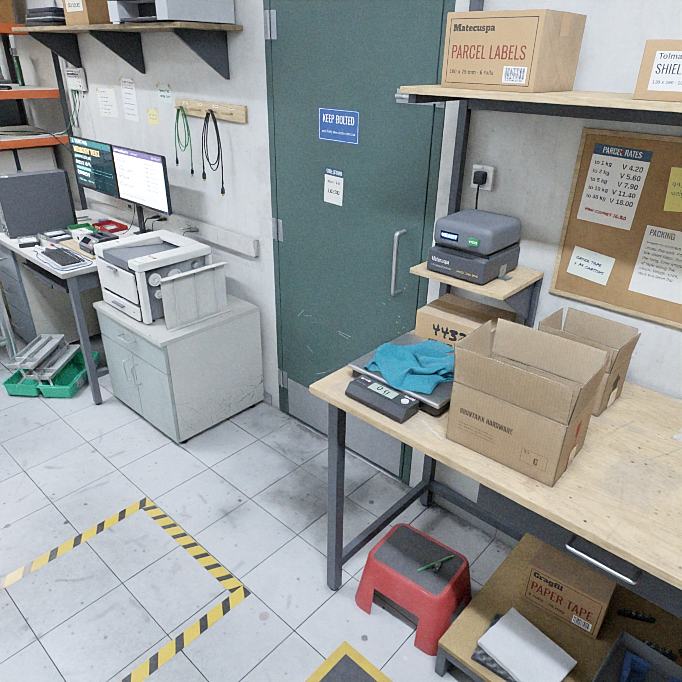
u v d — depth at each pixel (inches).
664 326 61.71
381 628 74.58
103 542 86.67
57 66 132.33
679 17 51.86
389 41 72.87
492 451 52.06
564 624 68.76
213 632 73.59
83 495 95.73
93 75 126.12
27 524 89.64
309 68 83.35
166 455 105.67
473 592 79.90
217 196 109.61
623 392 63.68
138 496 95.78
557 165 63.74
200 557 84.43
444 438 55.30
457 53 54.72
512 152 66.78
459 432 53.89
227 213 109.24
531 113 62.22
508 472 50.94
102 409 118.80
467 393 51.63
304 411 113.65
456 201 72.17
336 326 98.46
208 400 108.39
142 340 101.33
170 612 76.08
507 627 66.19
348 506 94.66
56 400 121.49
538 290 68.98
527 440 49.11
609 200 60.89
